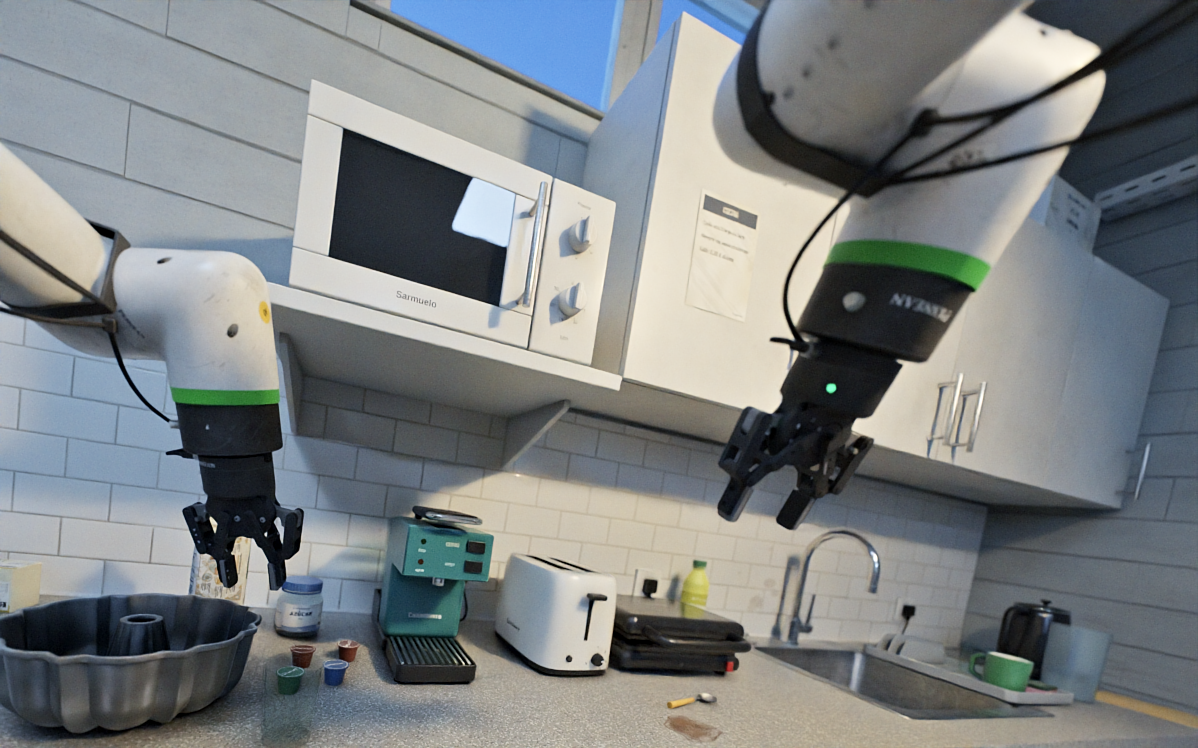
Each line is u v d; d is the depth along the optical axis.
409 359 0.719
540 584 0.854
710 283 0.880
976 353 1.141
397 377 0.851
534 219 0.683
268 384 0.481
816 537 1.351
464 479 1.096
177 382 0.447
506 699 0.707
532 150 1.069
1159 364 1.405
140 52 0.834
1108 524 1.462
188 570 0.939
